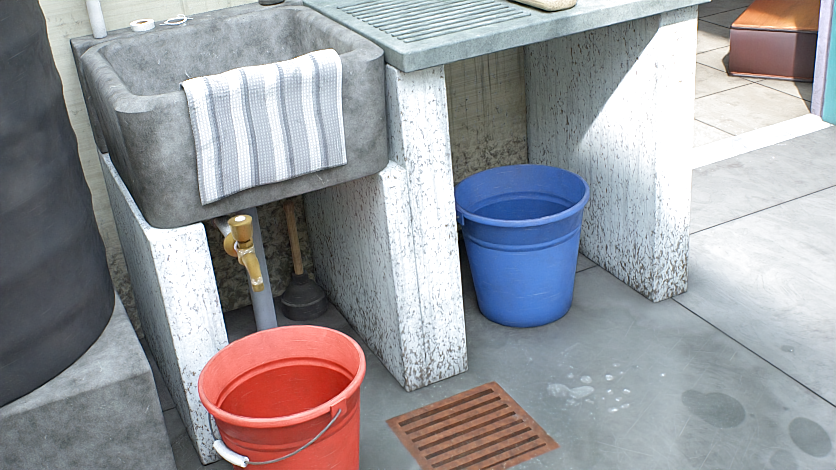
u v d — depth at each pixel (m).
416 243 1.992
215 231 2.408
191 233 1.772
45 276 1.634
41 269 1.623
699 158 3.080
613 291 2.423
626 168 2.305
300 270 2.423
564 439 1.946
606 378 2.110
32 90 1.581
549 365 2.172
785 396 2.002
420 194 1.952
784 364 2.097
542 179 2.402
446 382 2.150
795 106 3.391
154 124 1.671
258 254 2.183
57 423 1.654
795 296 2.328
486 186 2.407
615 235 2.427
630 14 1.960
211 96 1.683
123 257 2.331
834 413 1.941
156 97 1.675
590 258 2.566
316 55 1.761
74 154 1.726
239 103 1.714
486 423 2.022
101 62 1.901
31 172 1.584
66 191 1.682
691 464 1.849
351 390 1.683
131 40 2.039
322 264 2.471
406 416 2.057
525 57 2.589
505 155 2.697
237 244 1.775
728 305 2.320
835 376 2.045
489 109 2.619
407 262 2.000
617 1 1.954
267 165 1.776
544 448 1.928
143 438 1.736
